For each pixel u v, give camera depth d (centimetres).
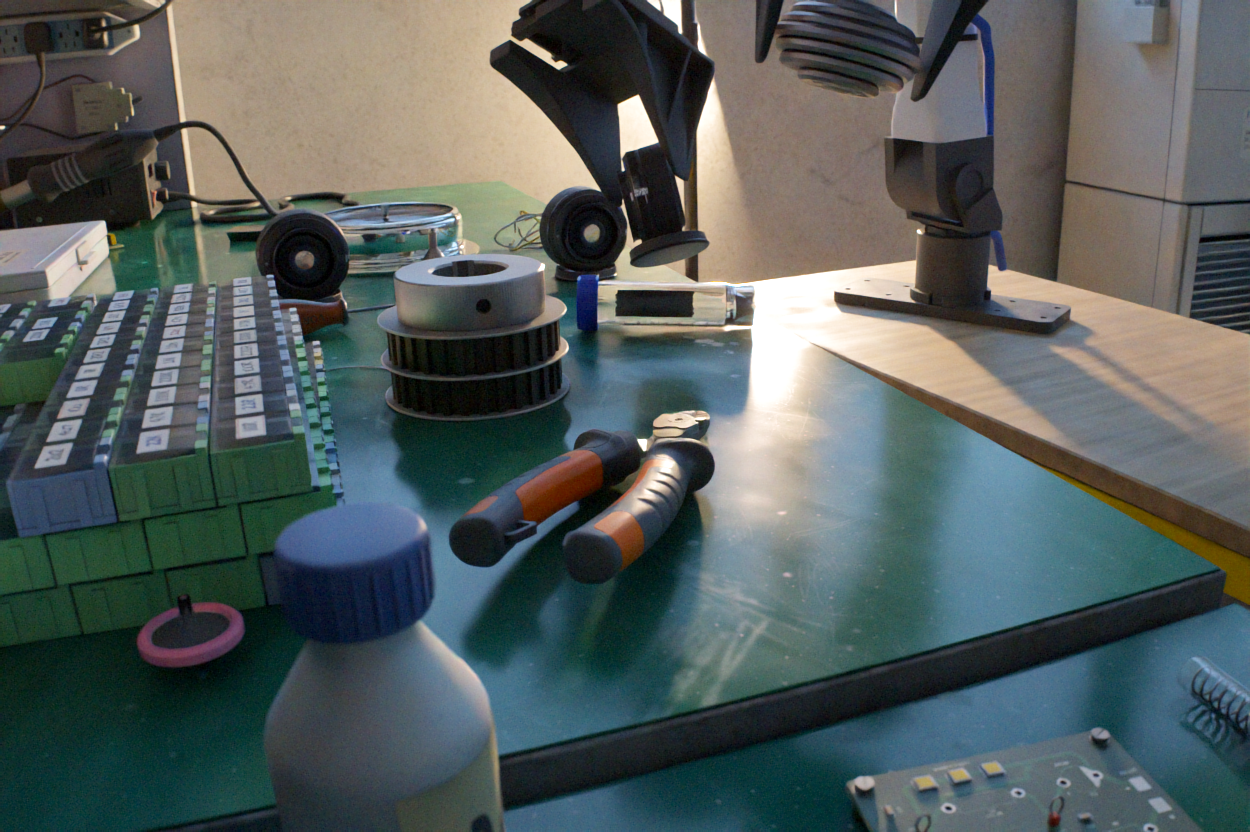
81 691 31.0
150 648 30.7
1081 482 59.1
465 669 21.3
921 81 42.1
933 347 79.3
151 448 32.6
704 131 168.5
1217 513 50.8
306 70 144.8
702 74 65.1
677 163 63.5
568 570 34.7
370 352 65.8
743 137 171.2
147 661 30.8
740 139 171.1
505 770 28.2
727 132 169.9
